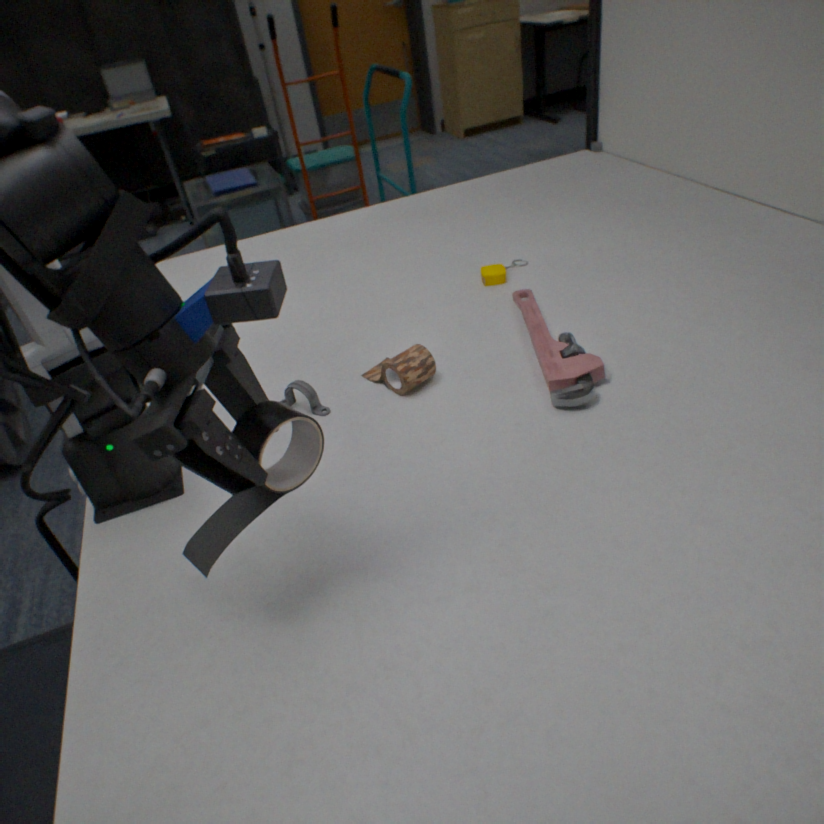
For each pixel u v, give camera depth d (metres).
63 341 0.564
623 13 1.192
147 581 0.556
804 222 0.955
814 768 0.367
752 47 0.958
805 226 0.943
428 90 5.248
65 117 4.138
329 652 0.473
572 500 0.563
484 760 0.396
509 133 5.125
